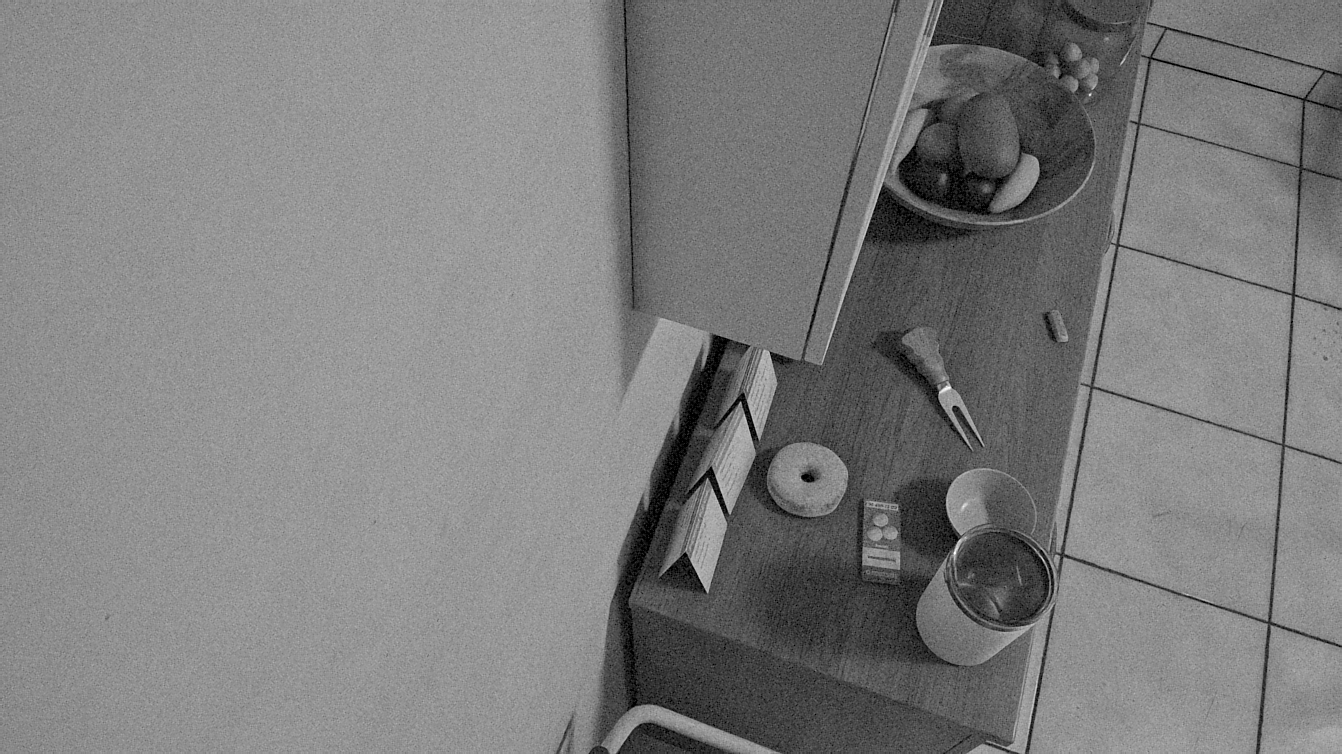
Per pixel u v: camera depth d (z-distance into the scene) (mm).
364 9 303
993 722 1084
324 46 289
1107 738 1861
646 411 998
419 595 514
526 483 645
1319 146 2566
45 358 223
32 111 199
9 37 189
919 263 1375
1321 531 2060
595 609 1072
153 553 285
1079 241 1394
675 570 1161
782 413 1261
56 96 204
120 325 244
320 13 283
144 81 227
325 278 328
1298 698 1896
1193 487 2106
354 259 343
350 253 339
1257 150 2556
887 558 1164
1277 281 2360
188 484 291
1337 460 2138
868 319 1330
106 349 242
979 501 1195
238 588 337
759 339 761
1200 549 2040
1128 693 1901
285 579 367
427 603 530
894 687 1100
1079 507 2082
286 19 269
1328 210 2465
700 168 622
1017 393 1278
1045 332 1322
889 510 1193
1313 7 2428
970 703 1093
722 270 703
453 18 359
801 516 1194
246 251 283
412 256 384
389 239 362
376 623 468
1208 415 2188
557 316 595
